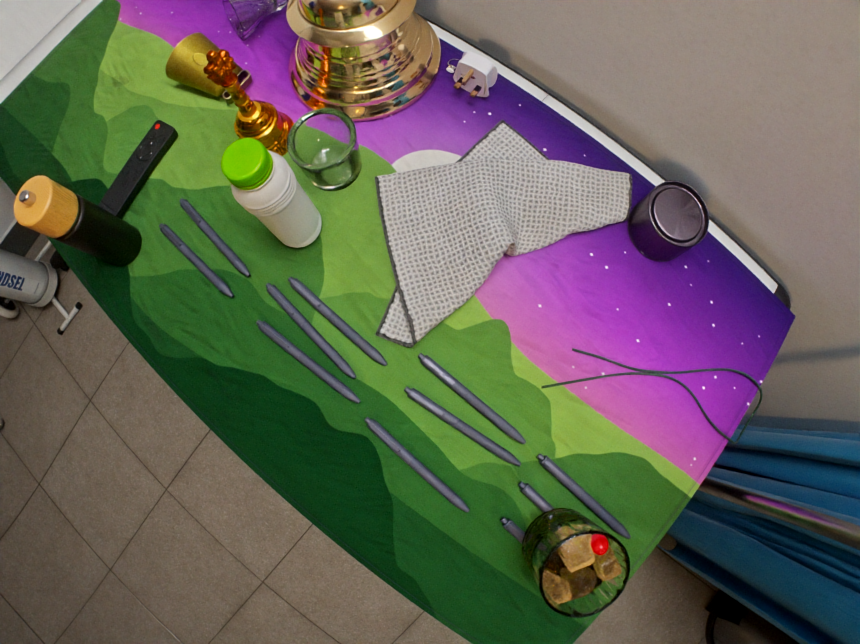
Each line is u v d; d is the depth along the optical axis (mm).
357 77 483
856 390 543
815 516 317
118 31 575
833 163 331
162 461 1223
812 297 488
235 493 1207
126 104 551
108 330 1284
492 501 467
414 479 472
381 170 522
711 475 966
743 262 498
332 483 473
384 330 492
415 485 471
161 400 1249
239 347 496
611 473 467
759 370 478
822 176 350
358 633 1142
